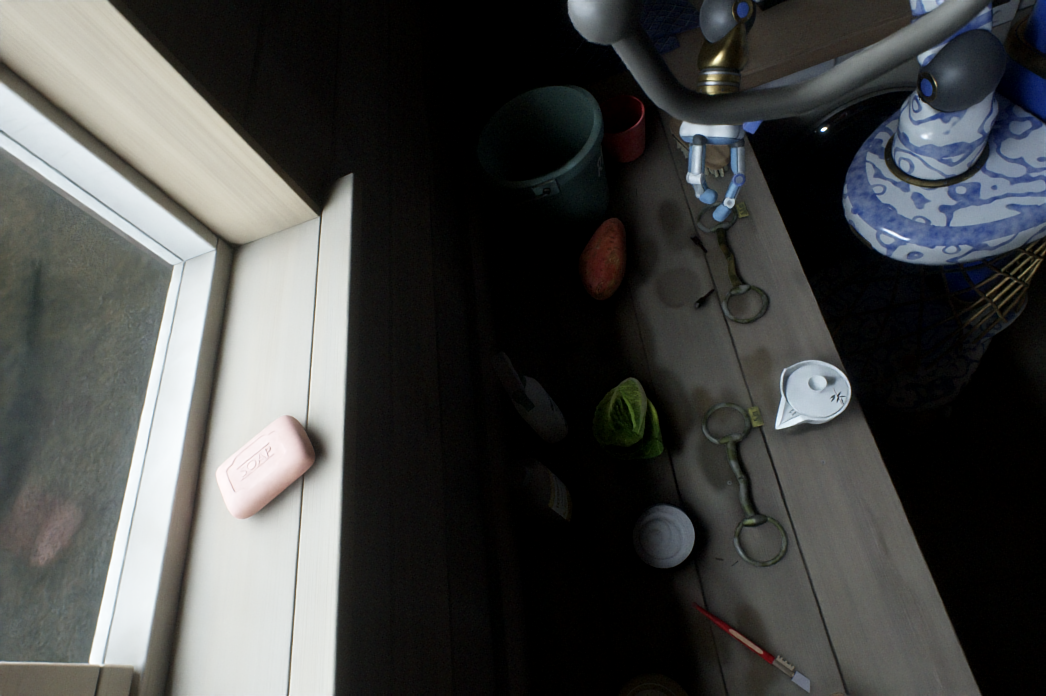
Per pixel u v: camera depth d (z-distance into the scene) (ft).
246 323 2.239
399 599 2.188
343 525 1.746
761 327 3.402
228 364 2.176
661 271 3.775
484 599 2.892
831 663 2.631
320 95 2.653
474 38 5.445
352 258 2.222
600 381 3.585
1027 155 3.356
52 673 1.459
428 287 3.259
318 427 1.916
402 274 2.975
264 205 2.283
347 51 3.053
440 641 2.390
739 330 3.437
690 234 3.823
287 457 1.794
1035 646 4.706
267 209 2.301
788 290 3.445
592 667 2.933
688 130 2.821
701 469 3.172
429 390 2.920
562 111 3.963
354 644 1.881
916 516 5.341
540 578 3.200
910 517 5.352
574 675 2.944
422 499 2.558
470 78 5.250
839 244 6.480
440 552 2.588
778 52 4.235
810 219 5.812
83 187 2.039
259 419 2.012
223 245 2.410
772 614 2.783
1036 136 3.387
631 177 4.182
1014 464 5.269
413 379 2.782
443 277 3.526
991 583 4.964
